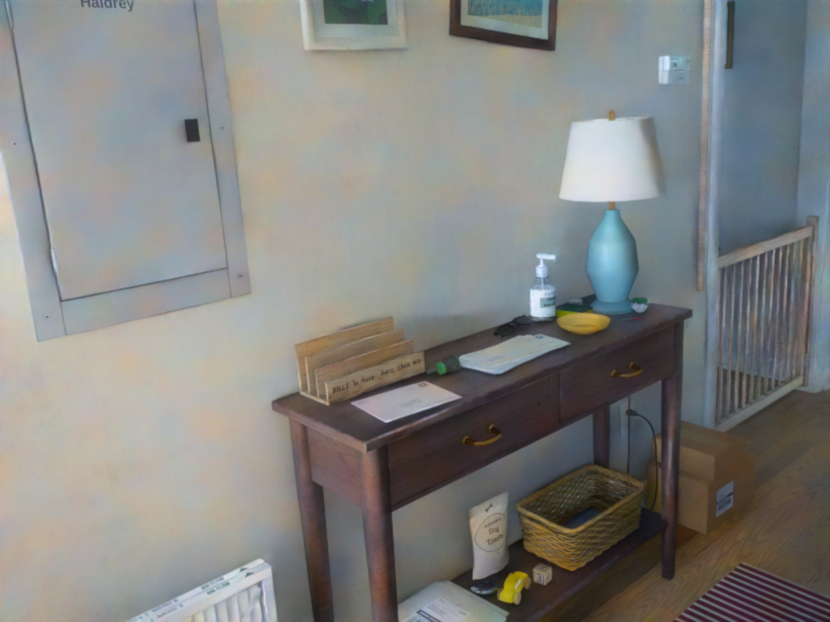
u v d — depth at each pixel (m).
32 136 1.235
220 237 1.474
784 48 3.391
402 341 1.748
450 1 1.760
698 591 2.193
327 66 1.587
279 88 1.522
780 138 3.484
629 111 2.288
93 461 1.388
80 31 1.258
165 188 1.390
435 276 1.871
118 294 1.365
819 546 2.365
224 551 1.595
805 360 3.470
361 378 1.601
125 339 1.393
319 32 1.542
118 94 1.312
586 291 2.279
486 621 1.786
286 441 1.656
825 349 3.538
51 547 1.361
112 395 1.393
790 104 3.421
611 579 2.272
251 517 1.626
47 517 1.349
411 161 1.770
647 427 2.617
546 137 2.063
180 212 1.415
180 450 1.496
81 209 1.300
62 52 1.245
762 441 3.079
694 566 2.308
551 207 2.119
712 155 2.625
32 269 1.266
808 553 2.334
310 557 1.670
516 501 2.207
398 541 1.921
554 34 1.982
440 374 1.692
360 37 1.602
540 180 2.072
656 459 2.470
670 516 2.195
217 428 1.542
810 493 2.670
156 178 1.376
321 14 1.539
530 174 2.042
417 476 1.498
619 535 2.114
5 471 1.292
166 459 1.480
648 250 2.463
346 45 1.576
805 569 2.259
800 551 2.347
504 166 1.973
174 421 1.479
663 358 2.033
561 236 2.165
